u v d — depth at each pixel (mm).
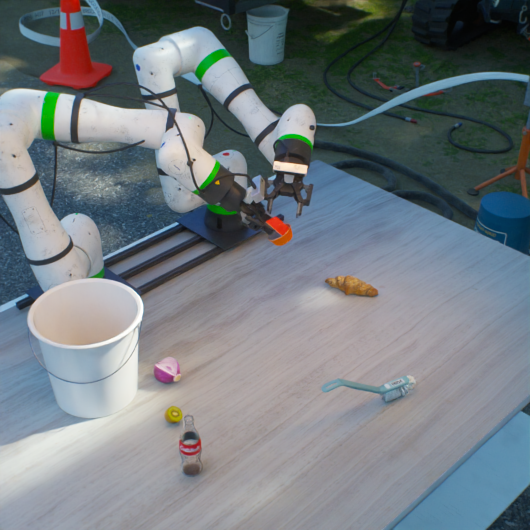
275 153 2365
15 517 1906
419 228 2915
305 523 1900
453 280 2667
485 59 6481
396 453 2073
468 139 5358
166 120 2196
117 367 2086
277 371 2312
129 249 2759
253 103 2540
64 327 2234
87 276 2333
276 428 2138
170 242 2829
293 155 2332
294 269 2708
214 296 2587
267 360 2349
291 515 1918
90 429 2129
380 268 2717
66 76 6004
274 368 2322
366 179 4926
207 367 2323
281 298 2582
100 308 2245
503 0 5960
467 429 2141
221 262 2736
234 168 2728
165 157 2088
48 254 2189
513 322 2497
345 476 2012
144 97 2532
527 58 6505
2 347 2383
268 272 2693
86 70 6025
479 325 2484
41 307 2140
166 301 2564
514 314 2528
